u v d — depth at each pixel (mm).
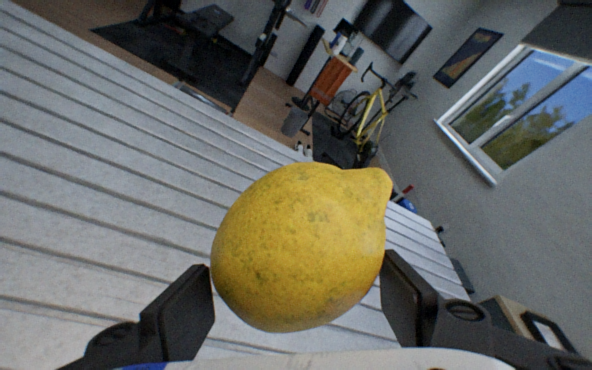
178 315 86
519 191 1854
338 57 2241
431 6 3138
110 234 289
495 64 2549
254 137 605
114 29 2119
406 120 3511
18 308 220
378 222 91
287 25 3318
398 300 89
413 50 3414
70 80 411
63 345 212
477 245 1955
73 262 263
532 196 1767
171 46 2480
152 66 2072
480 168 2148
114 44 1986
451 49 3293
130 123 421
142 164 378
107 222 297
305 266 79
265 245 82
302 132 2838
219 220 386
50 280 235
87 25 1959
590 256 1396
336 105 3778
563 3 2165
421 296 74
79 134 354
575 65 1937
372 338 409
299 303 83
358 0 3117
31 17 460
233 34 3406
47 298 226
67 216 288
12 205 257
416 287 77
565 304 1403
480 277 1840
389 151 3557
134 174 370
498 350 59
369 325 409
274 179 95
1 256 228
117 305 250
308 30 3350
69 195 293
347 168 2677
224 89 2483
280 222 82
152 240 319
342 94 3926
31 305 226
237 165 499
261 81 3208
